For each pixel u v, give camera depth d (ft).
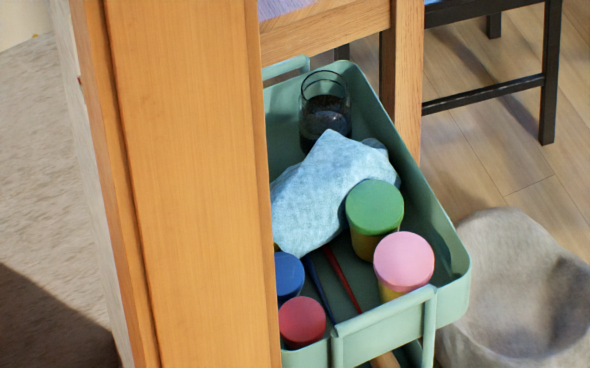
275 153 6.157
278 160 6.125
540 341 8.117
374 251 5.618
